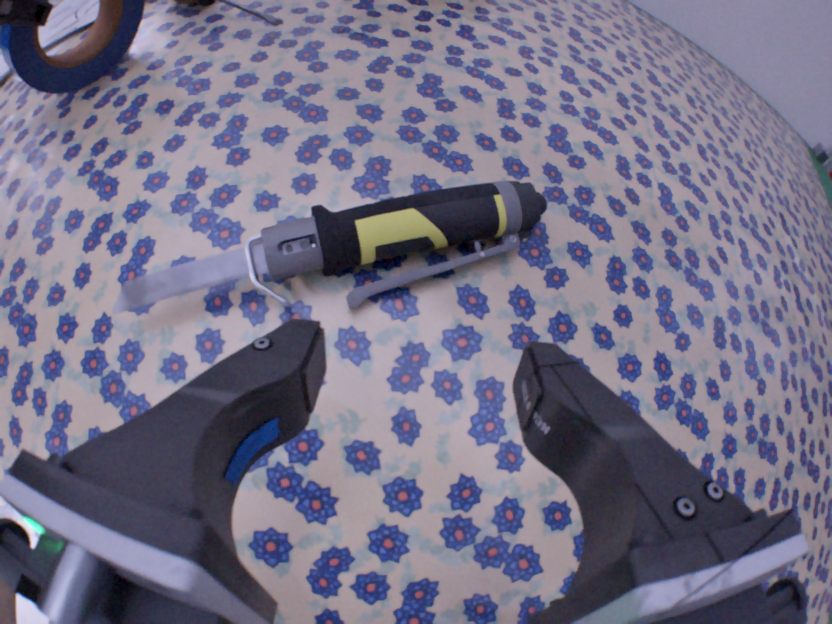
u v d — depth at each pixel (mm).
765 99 429
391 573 146
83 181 180
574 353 194
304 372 86
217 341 167
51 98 199
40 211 168
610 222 230
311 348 93
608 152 255
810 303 263
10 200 166
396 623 138
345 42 252
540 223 219
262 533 143
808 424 214
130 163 190
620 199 240
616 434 72
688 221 249
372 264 192
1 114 186
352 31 259
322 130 217
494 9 309
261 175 200
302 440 160
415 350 182
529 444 94
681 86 334
